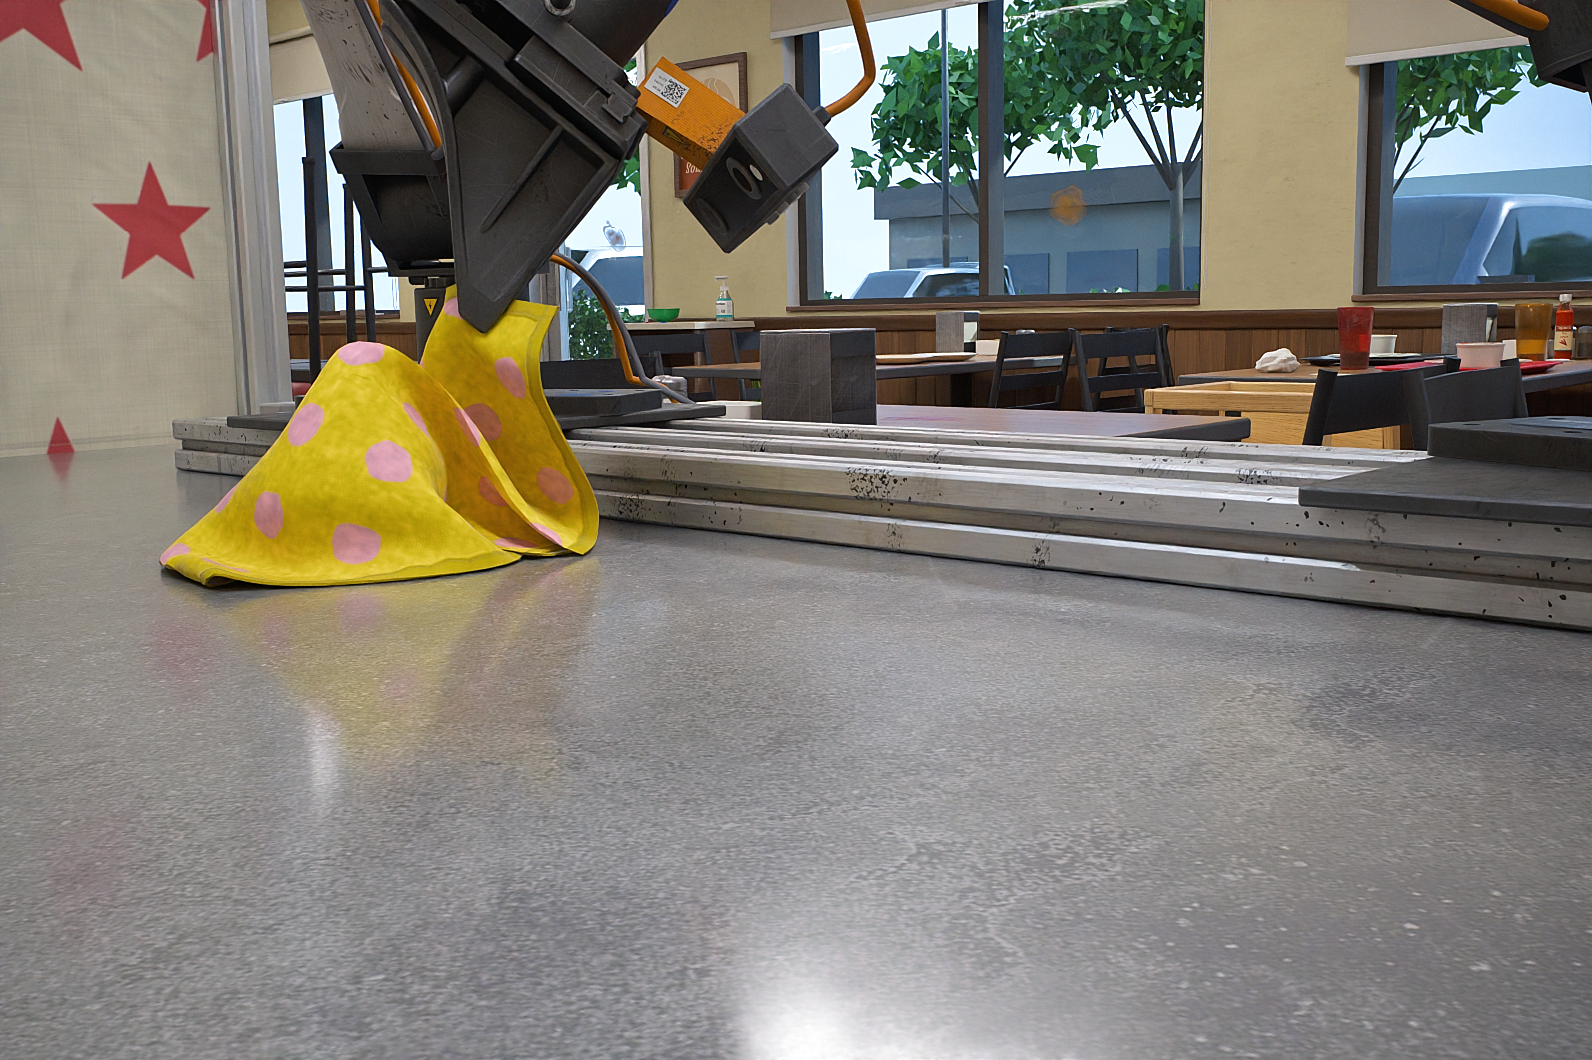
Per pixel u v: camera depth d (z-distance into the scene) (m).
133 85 1.112
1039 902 0.240
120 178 1.110
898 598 0.489
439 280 0.849
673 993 0.210
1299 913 0.233
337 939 0.231
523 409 0.588
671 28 6.507
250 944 0.230
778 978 0.214
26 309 1.071
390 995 0.212
